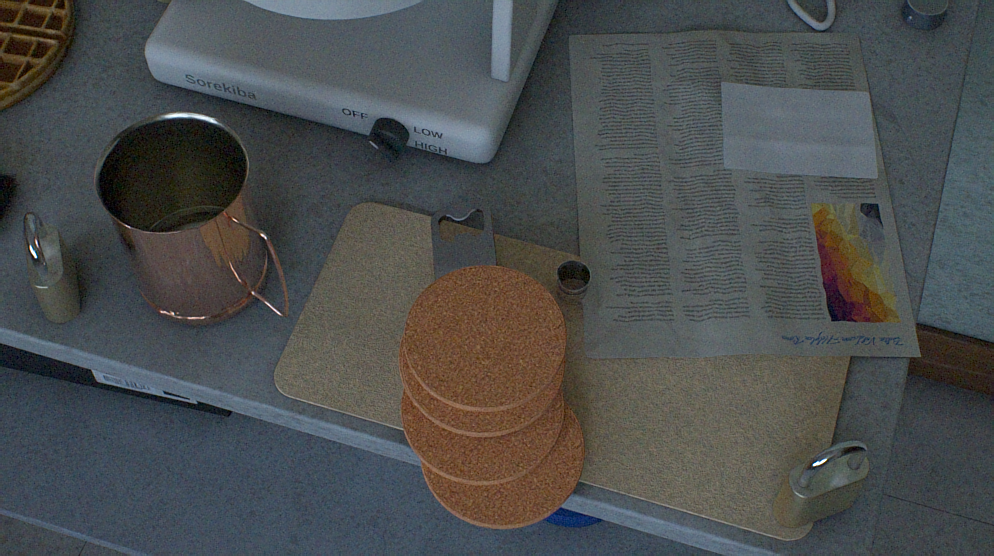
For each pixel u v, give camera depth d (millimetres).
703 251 964
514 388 867
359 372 913
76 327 931
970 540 1650
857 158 1009
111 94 1035
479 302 896
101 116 1024
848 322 936
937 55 1063
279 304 942
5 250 963
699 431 893
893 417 902
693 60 1052
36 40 1038
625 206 985
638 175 999
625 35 1069
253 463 1473
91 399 1510
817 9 1086
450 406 867
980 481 1689
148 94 1036
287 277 953
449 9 1024
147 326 932
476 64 997
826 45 1066
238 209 860
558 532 1436
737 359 921
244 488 1458
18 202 984
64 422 1496
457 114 973
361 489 1459
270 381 912
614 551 1426
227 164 911
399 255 961
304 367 915
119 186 892
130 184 905
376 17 1020
